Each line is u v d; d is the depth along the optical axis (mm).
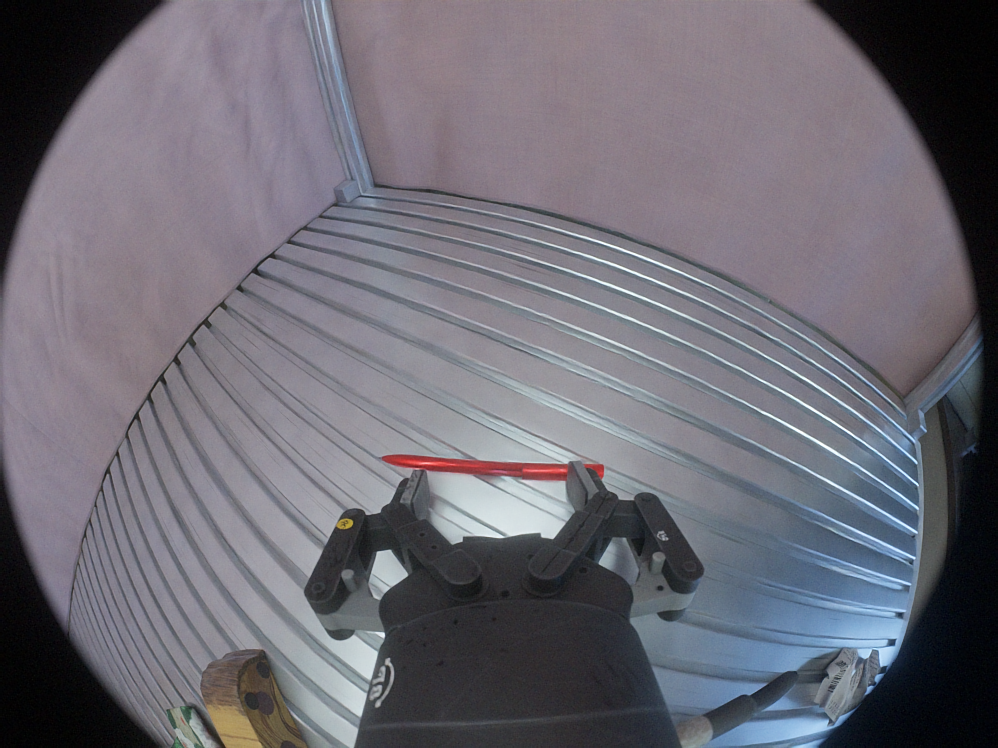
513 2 159
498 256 315
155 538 164
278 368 259
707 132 189
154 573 144
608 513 125
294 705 112
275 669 122
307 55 236
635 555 122
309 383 247
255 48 169
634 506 130
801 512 160
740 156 186
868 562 102
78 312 135
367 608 87
